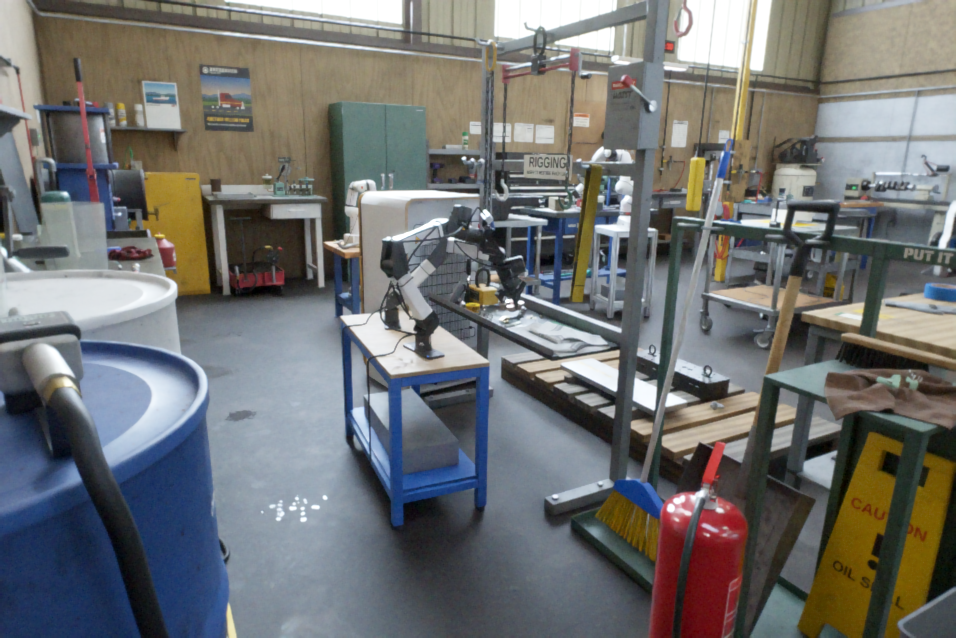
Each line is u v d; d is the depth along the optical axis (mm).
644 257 2237
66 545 525
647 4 2048
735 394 3246
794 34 9846
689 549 1260
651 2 2025
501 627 1761
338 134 6244
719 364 4101
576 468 2678
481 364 2180
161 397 748
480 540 2160
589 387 3254
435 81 6948
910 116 9040
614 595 1899
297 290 6095
